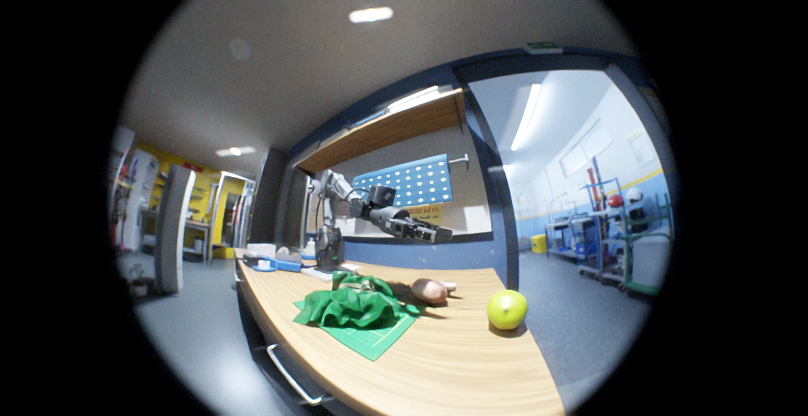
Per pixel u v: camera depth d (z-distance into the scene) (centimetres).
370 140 83.1
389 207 36.7
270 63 69.6
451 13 48.4
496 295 15.8
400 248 69.5
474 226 54.0
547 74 79.3
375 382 7.4
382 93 112.9
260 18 32.4
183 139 93.3
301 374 10.8
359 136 78.8
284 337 11.7
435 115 63.3
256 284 25.5
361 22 57.4
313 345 11.9
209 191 200.8
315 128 161.7
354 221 86.1
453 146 67.4
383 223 34.2
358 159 99.0
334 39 66.7
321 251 52.7
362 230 81.4
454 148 66.9
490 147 58.9
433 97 54.2
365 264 73.4
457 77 77.9
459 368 8.3
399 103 66.5
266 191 158.2
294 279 37.3
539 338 47.3
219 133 121.9
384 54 83.3
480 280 36.8
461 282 38.3
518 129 177.5
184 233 125.5
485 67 73.4
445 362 9.7
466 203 58.1
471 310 21.2
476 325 16.0
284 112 126.7
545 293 105.2
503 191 52.1
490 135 60.0
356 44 73.4
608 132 66.6
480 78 83.7
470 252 53.5
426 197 55.0
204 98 64.1
